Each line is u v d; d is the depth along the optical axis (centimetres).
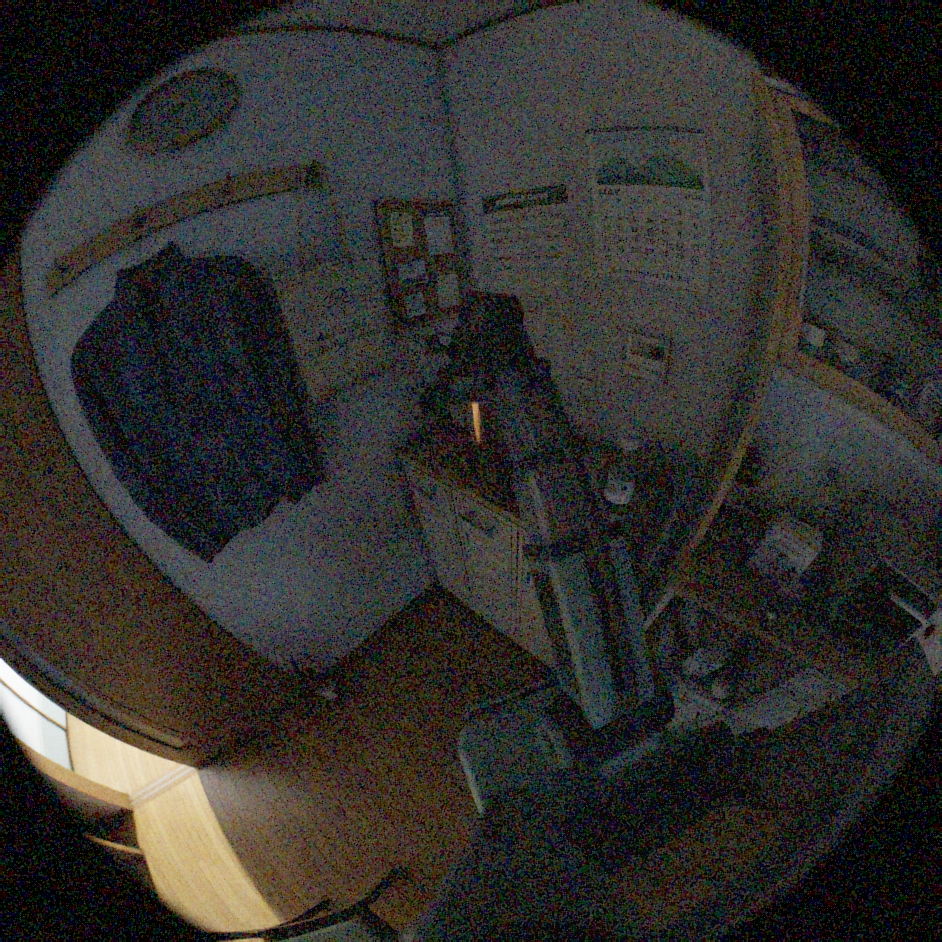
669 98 18.8
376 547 113.7
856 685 17.6
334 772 83.4
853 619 24.4
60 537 27.7
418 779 83.5
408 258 74.1
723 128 17.1
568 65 23.0
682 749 31.5
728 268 41.0
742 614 41.4
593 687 26.9
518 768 35.1
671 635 68.8
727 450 49.6
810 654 29.0
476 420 81.2
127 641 46.2
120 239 18.9
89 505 34.8
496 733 40.4
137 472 39.8
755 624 38.9
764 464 55.7
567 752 25.7
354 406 84.9
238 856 36.0
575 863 5.6
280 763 82.7
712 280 45.5
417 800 76.2
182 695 63.6
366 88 32.2
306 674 94.3
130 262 24.6
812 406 39.5
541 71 27.8
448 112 50.9
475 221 77.1
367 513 104.4
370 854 54.9
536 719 41.4
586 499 27.5
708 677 61.1
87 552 35.3
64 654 24.3
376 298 69.1
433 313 89.5
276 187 39.0
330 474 87.6
